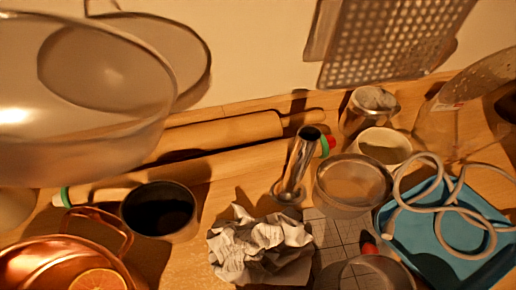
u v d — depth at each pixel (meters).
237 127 0.446
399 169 0.390
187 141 0.433
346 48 0.192
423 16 0.180
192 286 0.355
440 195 0.434
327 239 0.393
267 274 0.363
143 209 0.352
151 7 0.284
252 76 0.426
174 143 0.430
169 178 0.399
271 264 0.362
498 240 0.390
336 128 0.515
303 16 0.344
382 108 0.420
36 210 0.411
